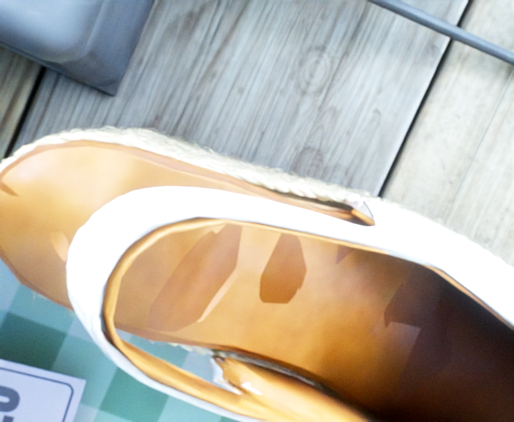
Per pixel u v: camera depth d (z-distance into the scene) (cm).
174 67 29.7
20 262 17.0
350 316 24.4
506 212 31.9
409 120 31.0
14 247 16.8
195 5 29.5
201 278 19.5
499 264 26.0
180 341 19.9
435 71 31.6
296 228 16.1
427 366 27.4
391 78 30.7
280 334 22.2
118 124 29.7
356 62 30.5
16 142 29.4
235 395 19.0
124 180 17.5
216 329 20.4
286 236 20.8
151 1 28.2
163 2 29.3
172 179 18.0
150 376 14.9
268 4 29.8
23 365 28.7
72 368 30.5
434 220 28.8
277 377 22.2
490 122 31.4
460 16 31.6
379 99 30.7
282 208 17.3
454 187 31.5
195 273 19.3
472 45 29.9
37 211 16.9
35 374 28.9
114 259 13.5
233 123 30.2
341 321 24.1
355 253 23.2
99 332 13.8
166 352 30.9
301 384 23.2
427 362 27.4
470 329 27.4
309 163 30.7
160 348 30.9
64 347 30.4
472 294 22.1
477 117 31.3
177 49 29.6
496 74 31.2
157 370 15.2
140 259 18.3
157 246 18.4
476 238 31.9
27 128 29.3
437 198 31.5
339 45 30.3
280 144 30.5
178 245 18.7
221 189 18.8
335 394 27.1
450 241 24.4
